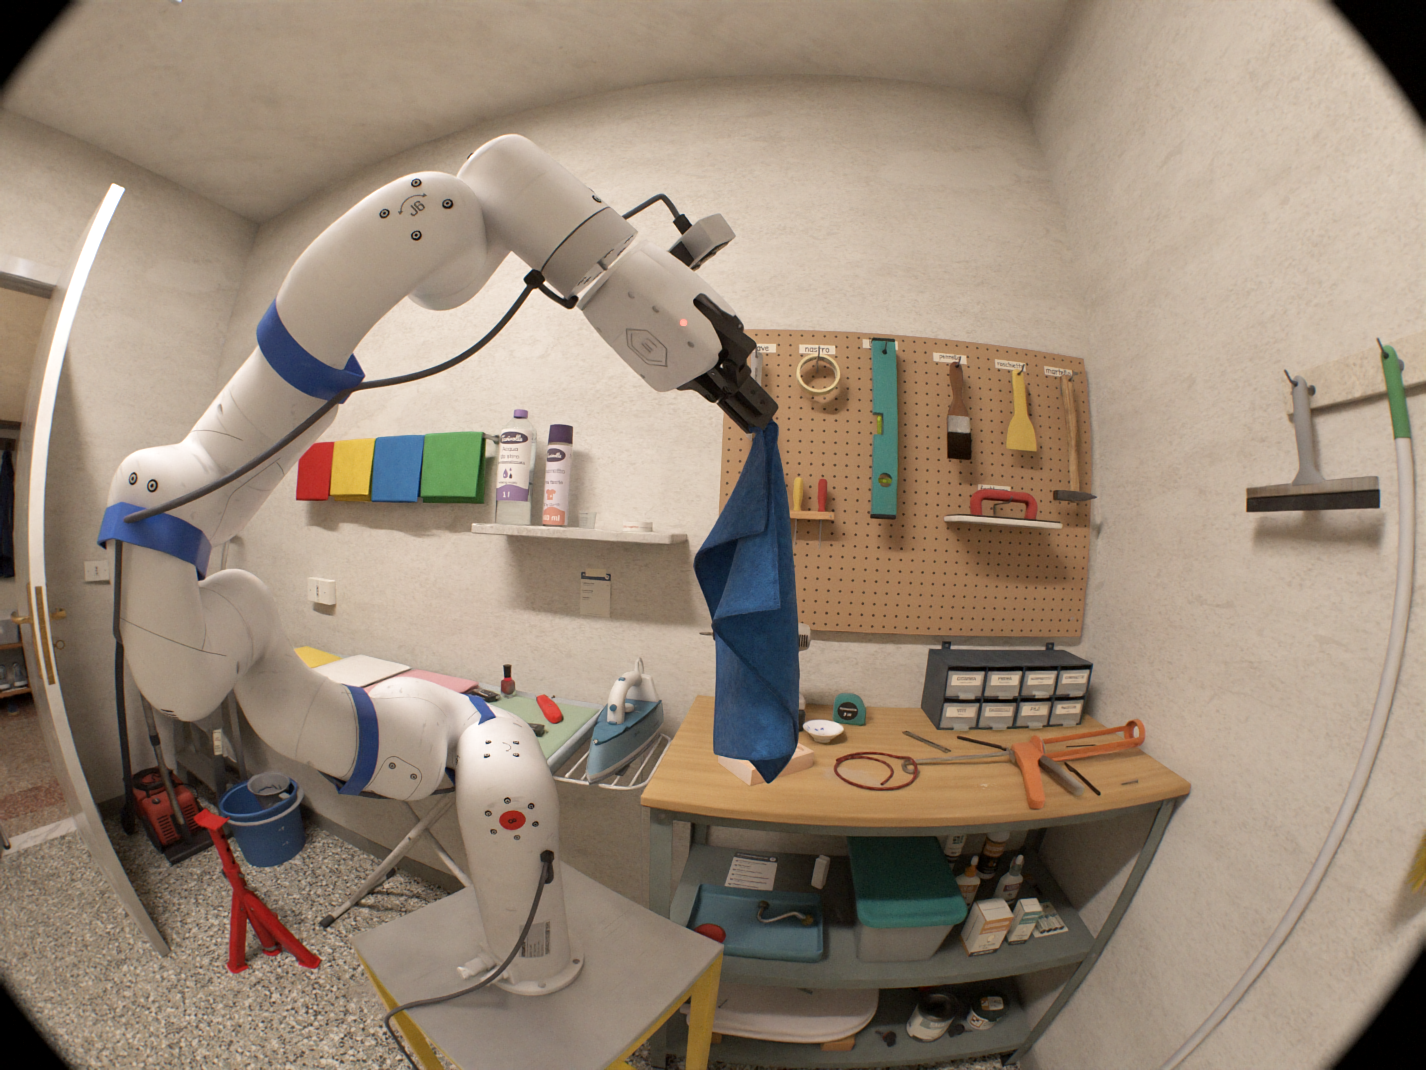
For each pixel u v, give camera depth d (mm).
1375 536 198
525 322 1140
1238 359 439
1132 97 452
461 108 1086
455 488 1094
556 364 1125
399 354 1215
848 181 993
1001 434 933
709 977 444
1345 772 180
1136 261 655
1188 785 475
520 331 1142
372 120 1028
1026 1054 515
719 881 910
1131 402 765
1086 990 487
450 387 1180
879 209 983
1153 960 372
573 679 1129
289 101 783
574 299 336
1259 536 426
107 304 782
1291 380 297
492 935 365
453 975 350
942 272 963
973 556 949
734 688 399
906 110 952
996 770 666
